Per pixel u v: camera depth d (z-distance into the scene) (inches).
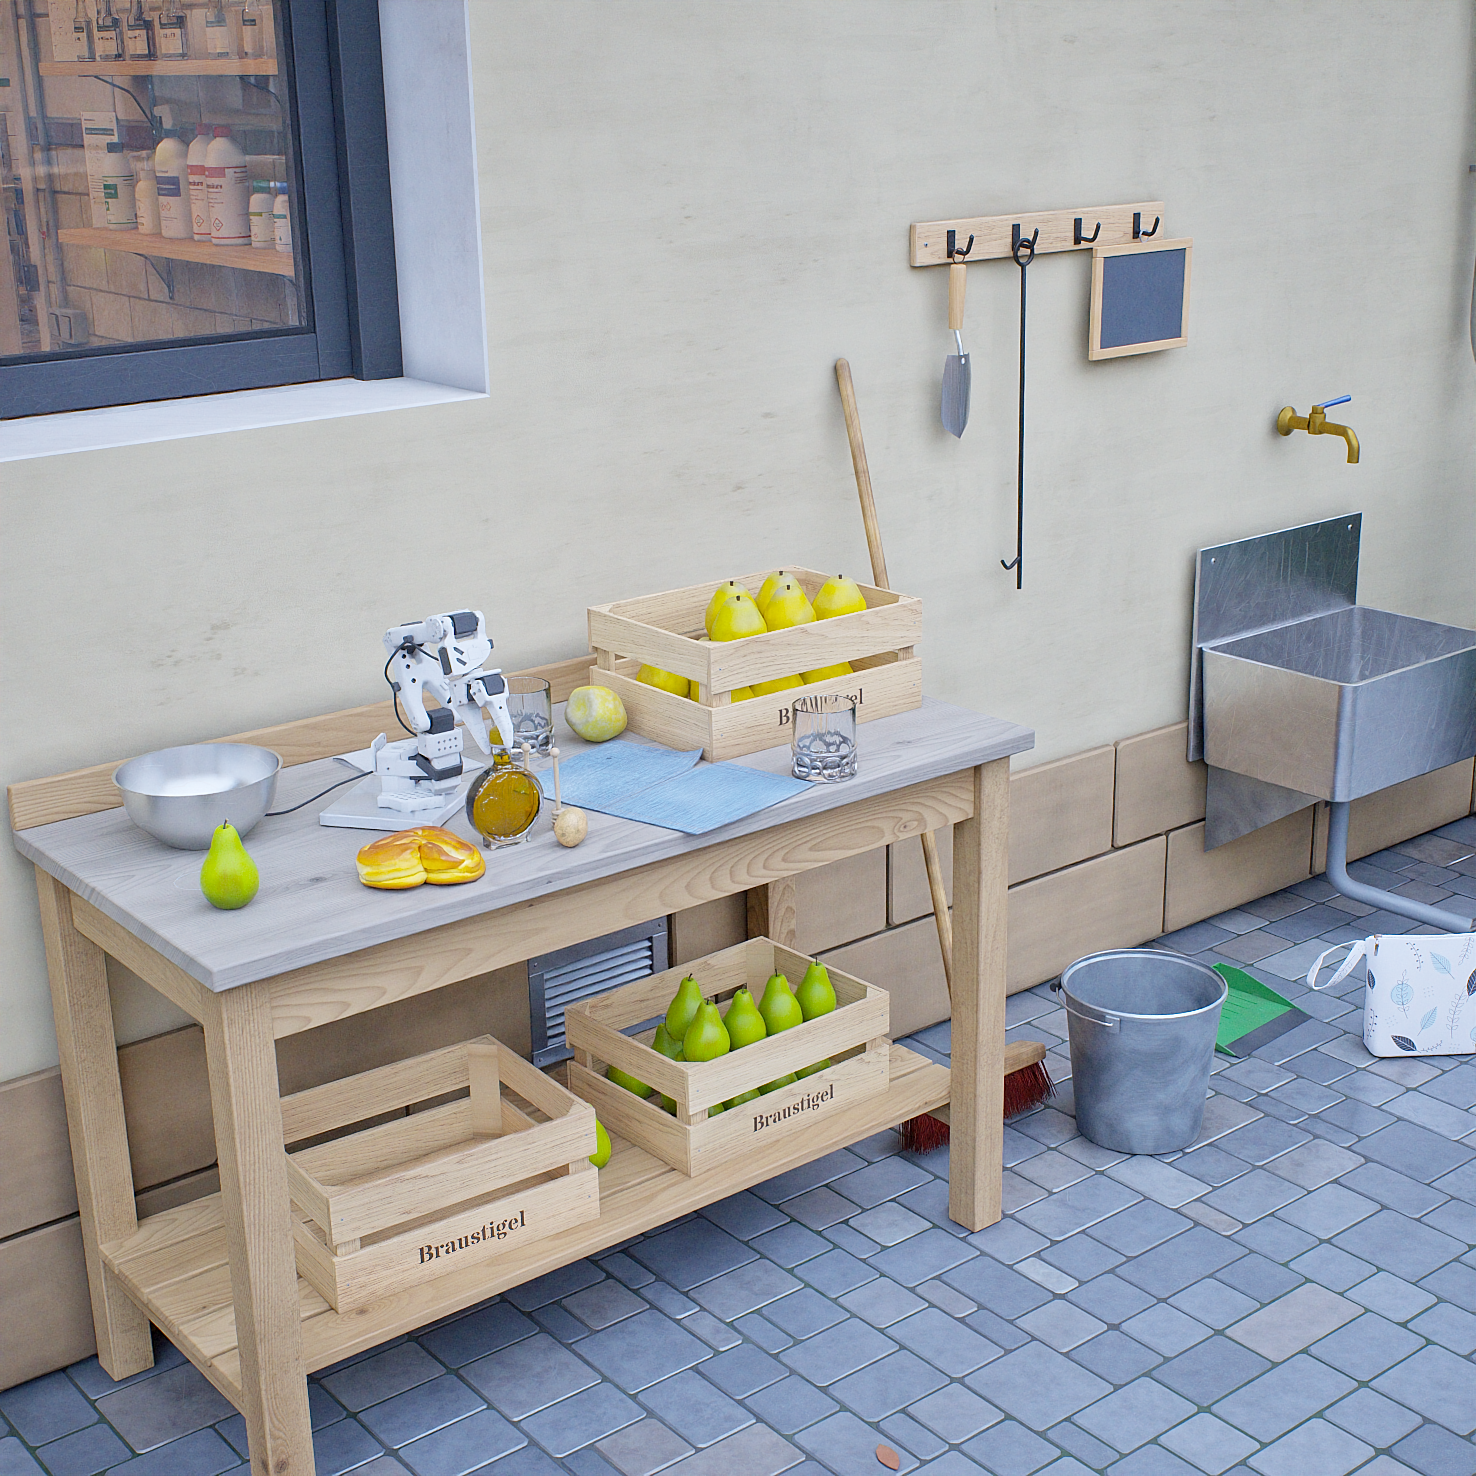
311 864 105.37
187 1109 121.62
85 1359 121.77
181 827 105.39
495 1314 125.30
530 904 105.83
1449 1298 124.90
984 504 151.54
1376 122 169.13
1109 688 164.69
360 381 129.38
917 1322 123.65
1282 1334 121.81
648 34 125.15
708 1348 121.64
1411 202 174.33
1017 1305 125.14
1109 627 163.04
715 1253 131.12
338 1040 126.96
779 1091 125.77
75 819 112.25
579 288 126.22
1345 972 152.92
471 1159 112.51
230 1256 101.29
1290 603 174.49
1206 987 144.31
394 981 101.81
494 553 126.77
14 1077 115.31
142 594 113.52
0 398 117.39
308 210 126.16
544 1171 115.56
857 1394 117.19
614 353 128.84
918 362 144.46
